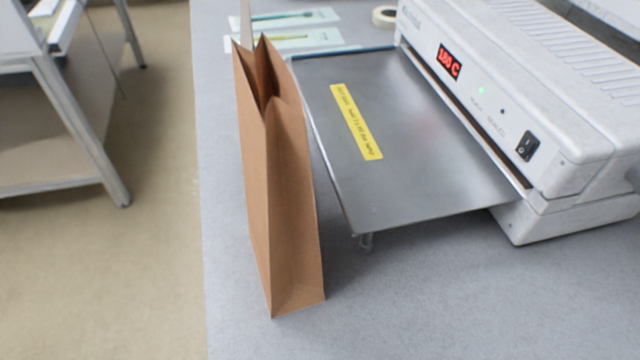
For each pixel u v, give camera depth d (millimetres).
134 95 2133
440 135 463
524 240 419
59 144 1495
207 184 492
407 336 366
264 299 386
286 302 370
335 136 455
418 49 550
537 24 490
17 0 961
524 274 418
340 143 446
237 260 416
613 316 388
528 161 373
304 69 558
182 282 1357
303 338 361
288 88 252
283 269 330
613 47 529
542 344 365
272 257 294
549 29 481
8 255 1405
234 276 403
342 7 900
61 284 1334
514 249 440
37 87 1756
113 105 2062
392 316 379
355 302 388
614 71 410
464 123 485
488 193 400
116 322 1250
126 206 1575
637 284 415
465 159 435
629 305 397
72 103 1198
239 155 533
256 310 378
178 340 1217
